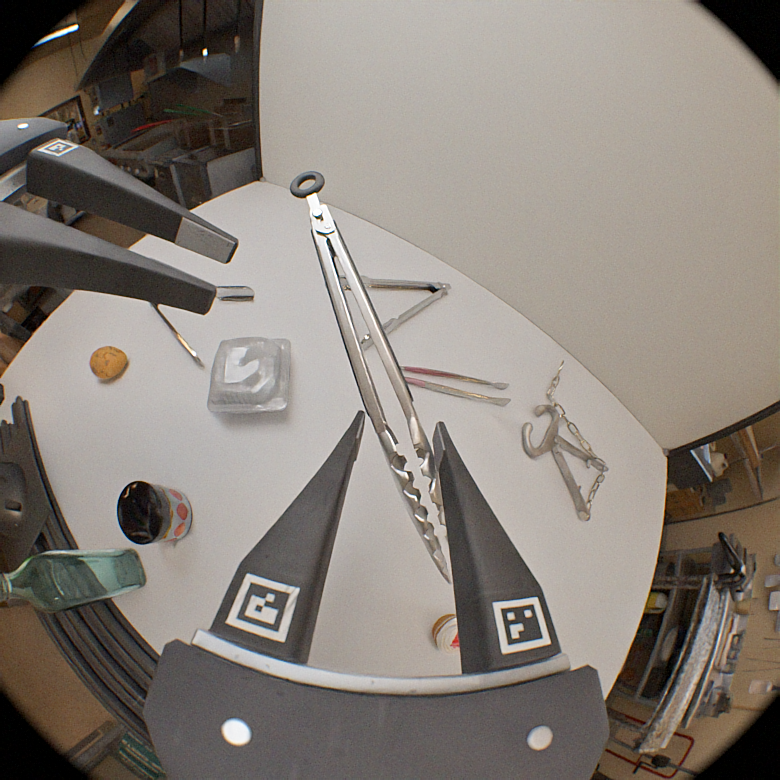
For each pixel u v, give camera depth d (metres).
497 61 0.215
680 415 0.469
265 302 0.490
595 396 0.581
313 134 0.530
